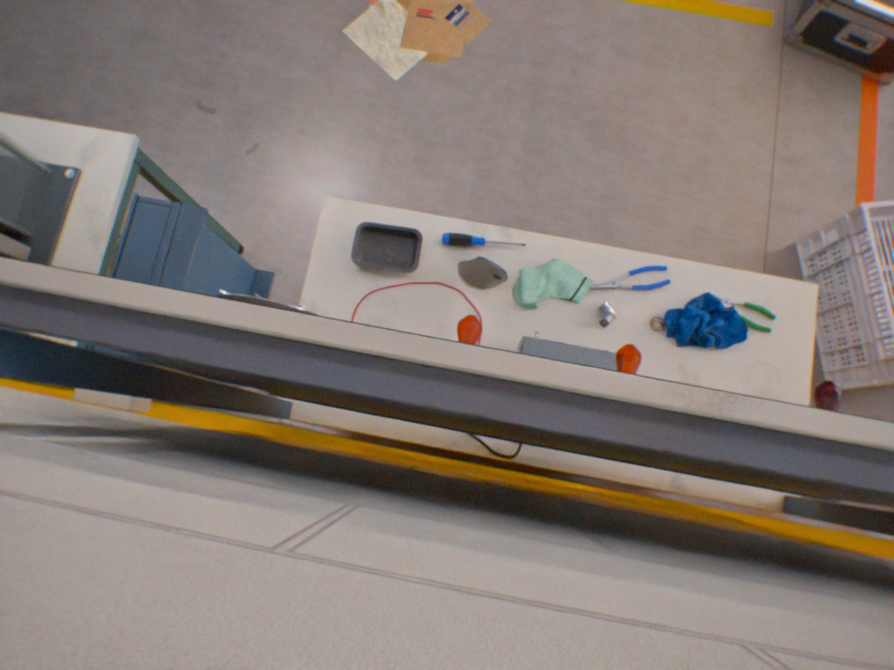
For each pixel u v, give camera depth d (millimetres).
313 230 2383
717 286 1400
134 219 789
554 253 1417
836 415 420
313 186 2417
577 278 1402
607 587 312
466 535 401
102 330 455
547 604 251
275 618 172
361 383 446
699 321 1336
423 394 445
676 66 2508
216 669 132
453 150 2442
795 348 1372
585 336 1380
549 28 2544
